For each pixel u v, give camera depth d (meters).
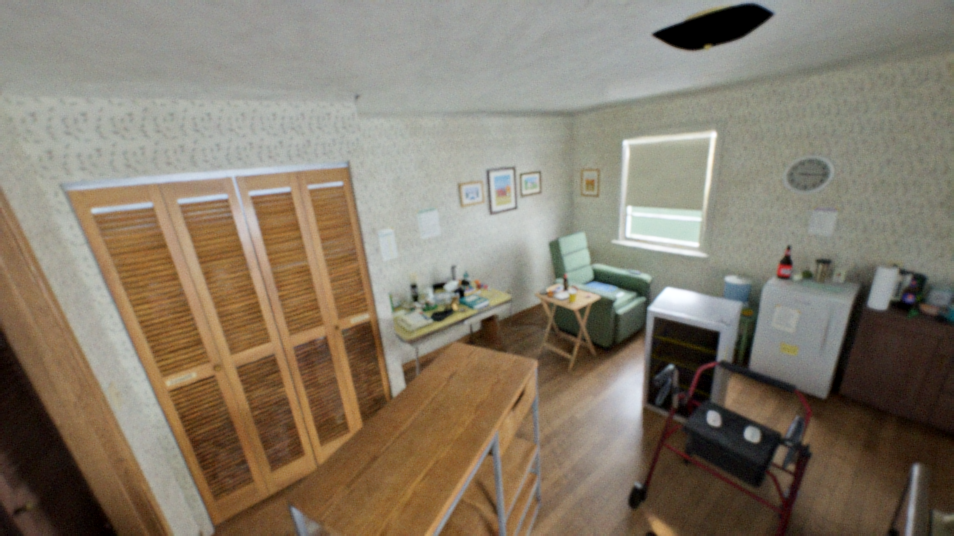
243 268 1.895
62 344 1.206
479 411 1.423
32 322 1.147
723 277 3.356
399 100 2.353
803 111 2.637
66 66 1.171
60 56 1.080
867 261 2.567
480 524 1.699
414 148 3.059
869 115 2.387
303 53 1.246
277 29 1.018
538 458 1.898
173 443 1.822
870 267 2.562
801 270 2.880
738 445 1.627
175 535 1.630
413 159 3.073
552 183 4.243
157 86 1.498
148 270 1.658
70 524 1.365
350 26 1.042
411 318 2.758
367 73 1.591
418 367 2.768
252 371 2.029
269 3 0.859
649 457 2.271
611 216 4.153
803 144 2.682
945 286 2.262
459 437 1.299
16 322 1.133
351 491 1.120
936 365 2.130
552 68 1.807
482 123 3.446
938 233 2.280
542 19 1.118
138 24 0.910
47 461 1.315
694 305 2.439
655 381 1.657
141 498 1.428
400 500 1.076
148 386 1.714
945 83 2.119
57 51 1.040
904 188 2.345
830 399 2.623
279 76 1.516
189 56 1.177
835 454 2.181
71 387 1.240
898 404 2.303
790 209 2.839
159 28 0.945
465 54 1.428
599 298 3.267
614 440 2.425
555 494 2.081
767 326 2.747
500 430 1.387
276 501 2.190
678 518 1.892
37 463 1.276
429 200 3.251
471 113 3.310
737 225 3.159
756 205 3.011
